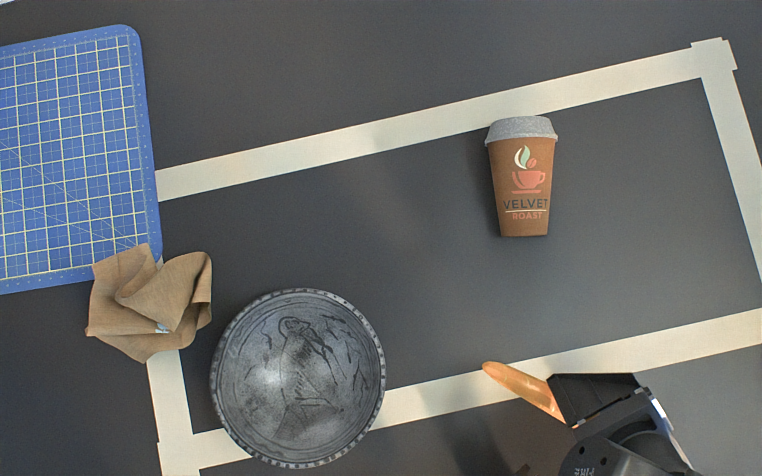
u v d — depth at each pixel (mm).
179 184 841
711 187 817
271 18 870
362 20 865
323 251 822
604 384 676
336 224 826
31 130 855
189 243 829
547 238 814
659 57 843
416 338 802
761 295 795
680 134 828
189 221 834
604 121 833
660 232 811
